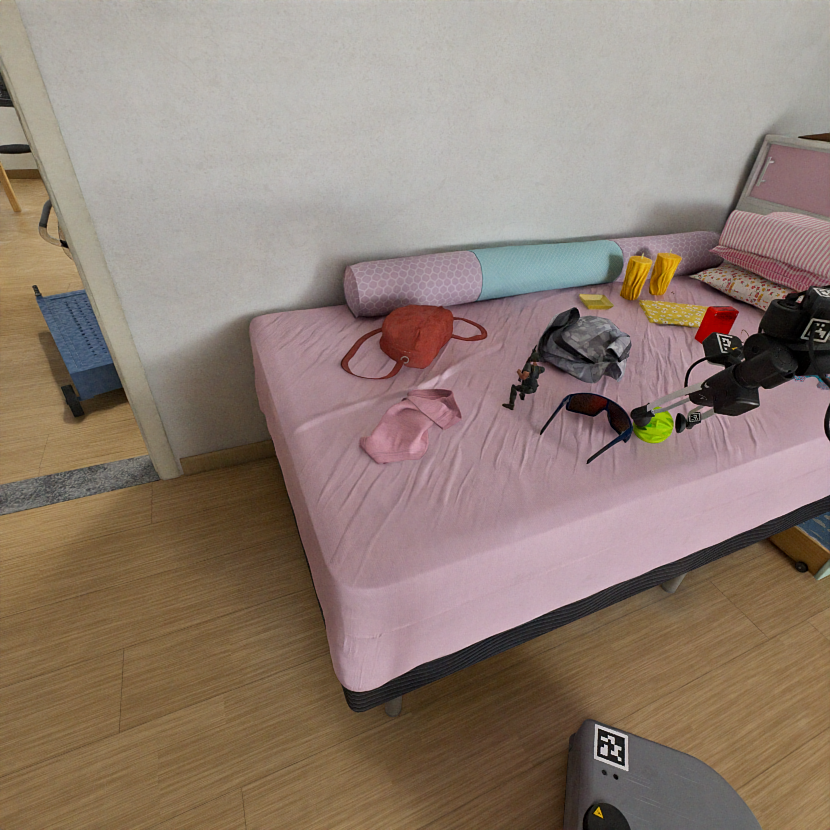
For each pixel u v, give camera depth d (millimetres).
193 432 1530
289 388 1055
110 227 1131
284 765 966
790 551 1434
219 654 1136
